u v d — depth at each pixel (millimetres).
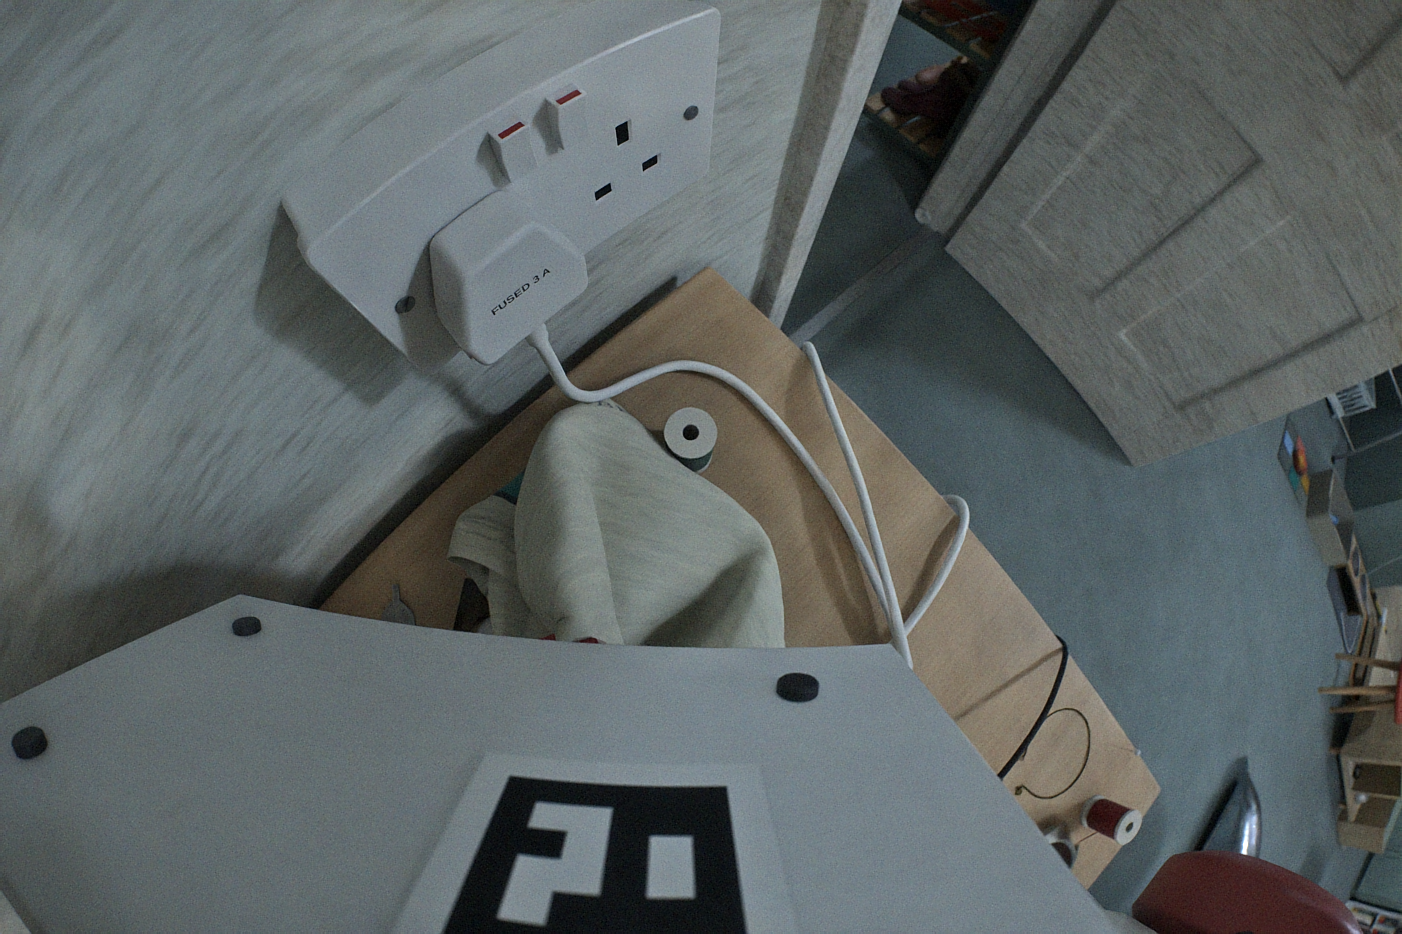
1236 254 536
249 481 173
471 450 323
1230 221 508
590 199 167
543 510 184
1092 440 1110
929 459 1079
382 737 50
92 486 97
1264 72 274
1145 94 499
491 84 112
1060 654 279
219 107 68
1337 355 420
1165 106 482
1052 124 697
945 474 1073
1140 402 958
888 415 1096
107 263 67
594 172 157
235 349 127
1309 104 237
